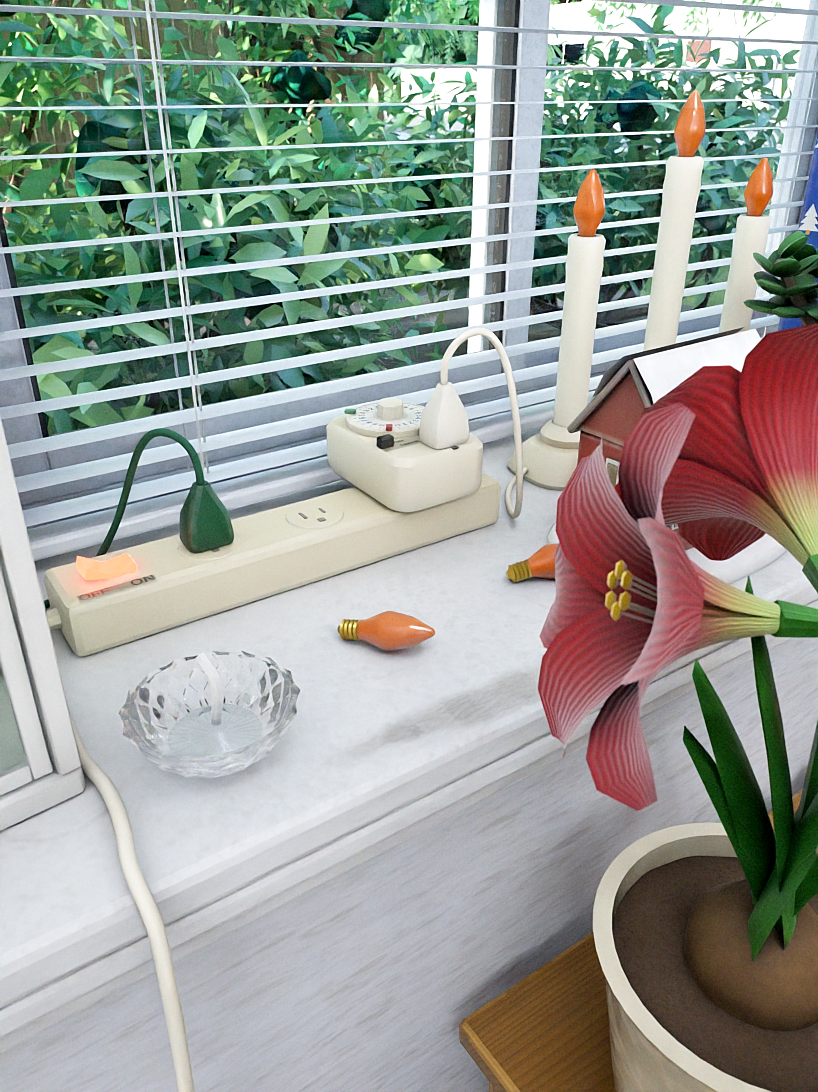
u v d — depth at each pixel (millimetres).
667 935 407
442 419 503
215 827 339
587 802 504
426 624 437
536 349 674
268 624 467
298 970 411
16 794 336
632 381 481
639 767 257
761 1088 333
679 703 520
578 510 325
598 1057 464
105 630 438
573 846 516
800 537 332
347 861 385
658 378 471
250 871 335
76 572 454
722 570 498
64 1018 326
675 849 446
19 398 529
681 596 237
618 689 295
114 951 315
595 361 720
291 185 515
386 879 422
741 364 509
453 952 485
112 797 338
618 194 665
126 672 429
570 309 591
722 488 359
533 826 480
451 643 451
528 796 465
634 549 307
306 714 400
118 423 529
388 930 440
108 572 448
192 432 603
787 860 341
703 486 365
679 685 471
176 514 550
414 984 475
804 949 362
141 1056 372
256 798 353
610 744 277
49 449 490
